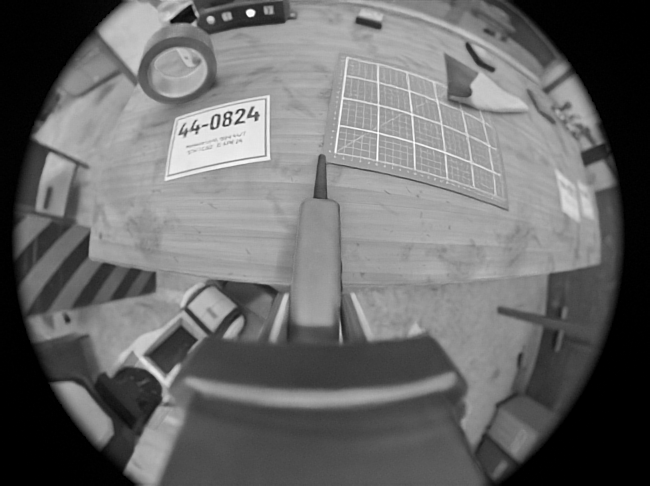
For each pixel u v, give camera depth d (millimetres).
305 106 220
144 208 201
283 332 100
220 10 186
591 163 226
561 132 261
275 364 55
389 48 241
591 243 232
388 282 203
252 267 200
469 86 238
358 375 51
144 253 196
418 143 218
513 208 220
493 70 245
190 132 211
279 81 224
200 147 209
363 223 208
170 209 202
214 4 194
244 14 207
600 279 558
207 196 205
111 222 197
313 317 112
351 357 58
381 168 212
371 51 237
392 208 211
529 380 1054
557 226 224
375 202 211
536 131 246
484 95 231
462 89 233
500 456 633
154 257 196
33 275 236
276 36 236
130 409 185
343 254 205
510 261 212
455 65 245
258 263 201
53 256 341
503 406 951
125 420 166
